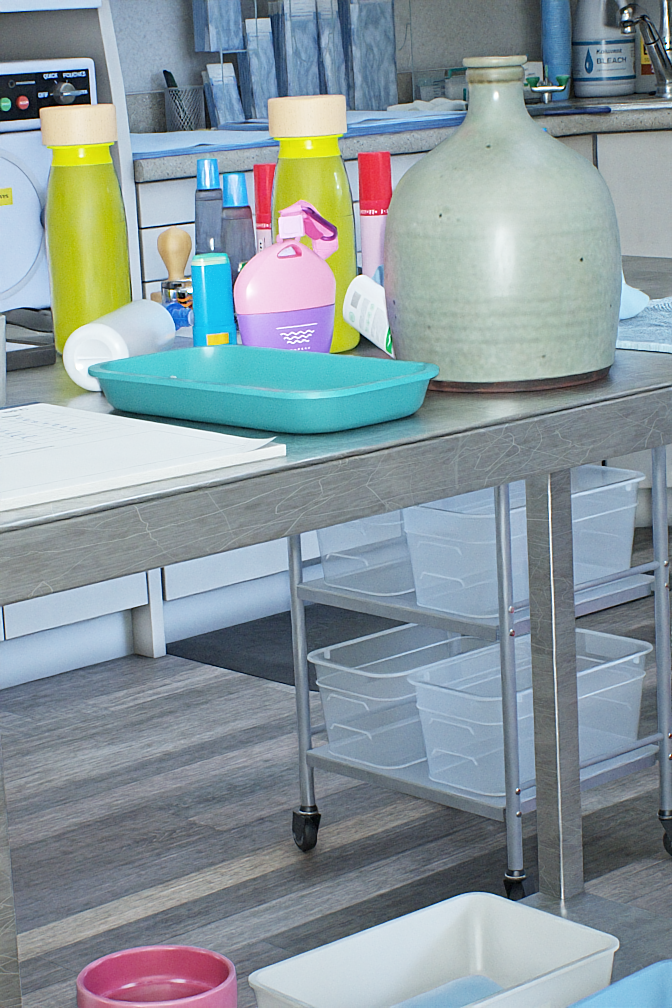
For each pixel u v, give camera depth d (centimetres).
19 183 418.1
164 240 217.4
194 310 193.4
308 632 456.5
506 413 159.0
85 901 328.0
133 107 505.9
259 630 459.8
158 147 446.2
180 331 207.0
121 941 313.3
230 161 444.4
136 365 171.5
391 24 543.9
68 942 313.8
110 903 326.8
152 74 510.8
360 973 235.4
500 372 166.4
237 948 309.0
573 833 265.1
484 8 574.9
